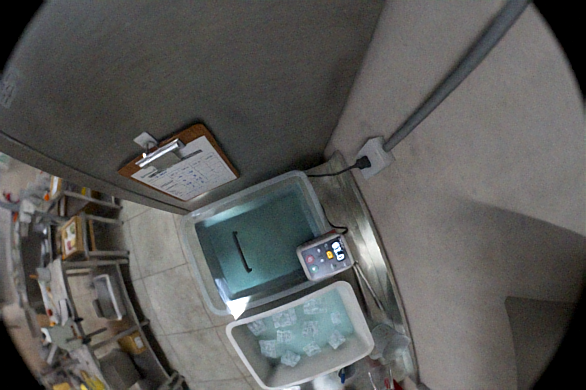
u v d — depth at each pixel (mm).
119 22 75
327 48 241
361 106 434
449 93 175
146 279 1394
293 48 225
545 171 64
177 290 1390
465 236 239
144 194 424
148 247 1471
